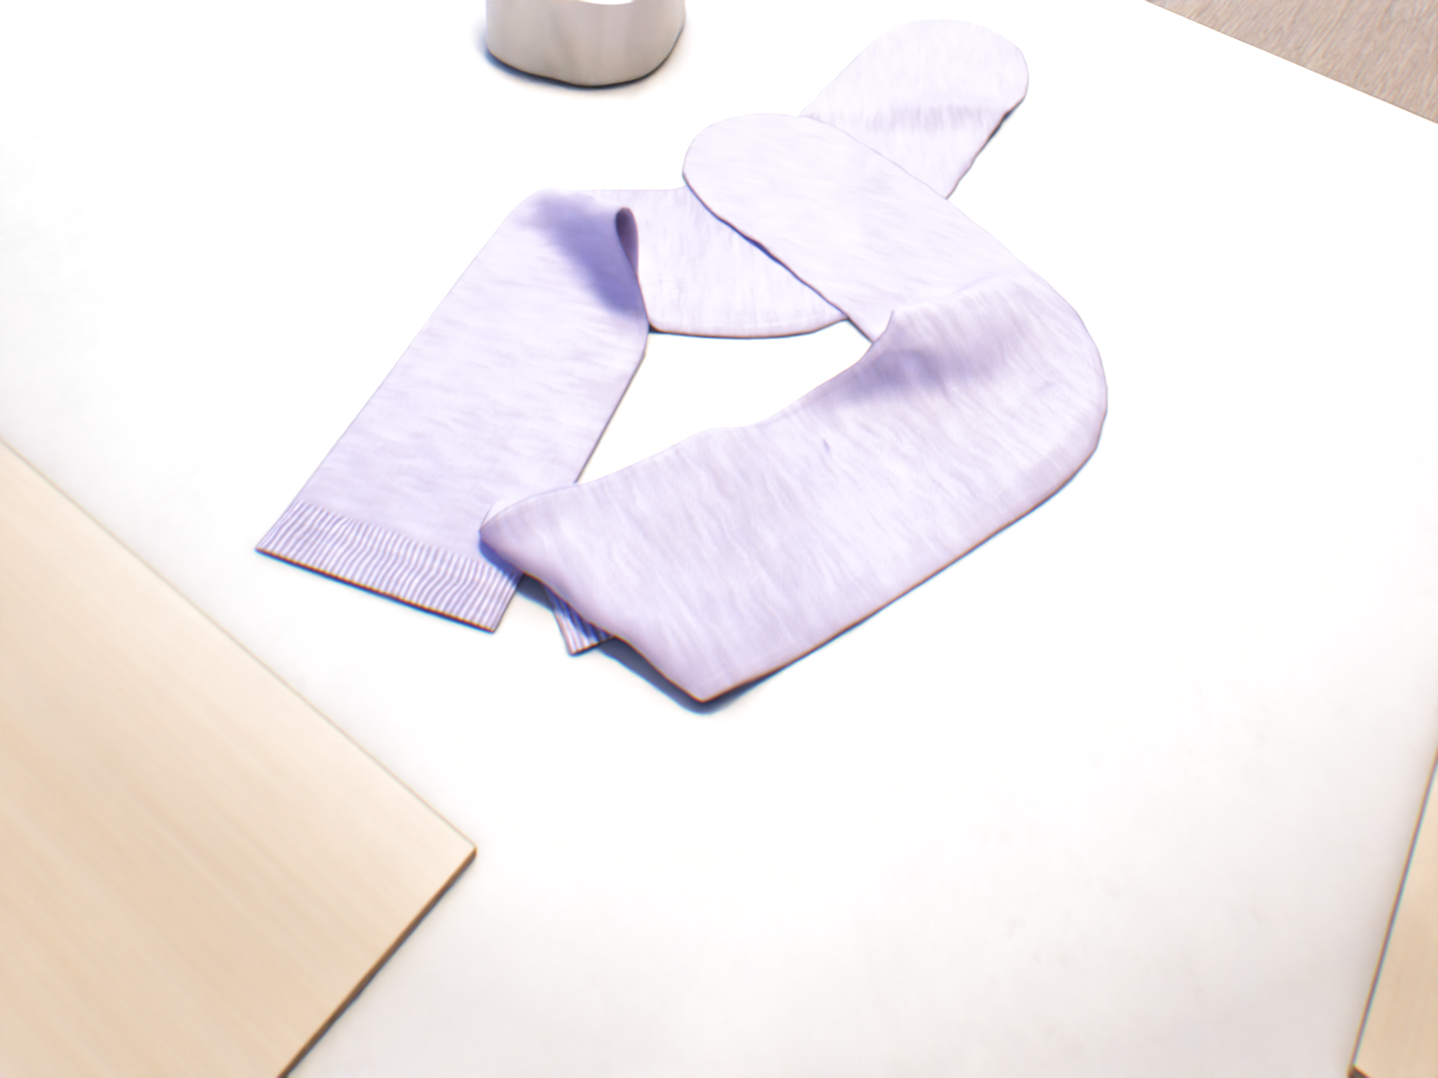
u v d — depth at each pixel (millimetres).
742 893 351
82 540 405
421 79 607
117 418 446
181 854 340
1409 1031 337
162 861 338
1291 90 678
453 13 651
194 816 347
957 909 354
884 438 471
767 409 479
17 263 495
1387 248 588
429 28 639
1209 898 363
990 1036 331
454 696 384
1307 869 372
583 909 344
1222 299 550
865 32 677
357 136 572
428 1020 321
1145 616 429
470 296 503
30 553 400
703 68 638
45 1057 304
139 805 348
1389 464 490
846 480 456
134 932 325
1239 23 722
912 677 404
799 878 355
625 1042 322
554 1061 317
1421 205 615
